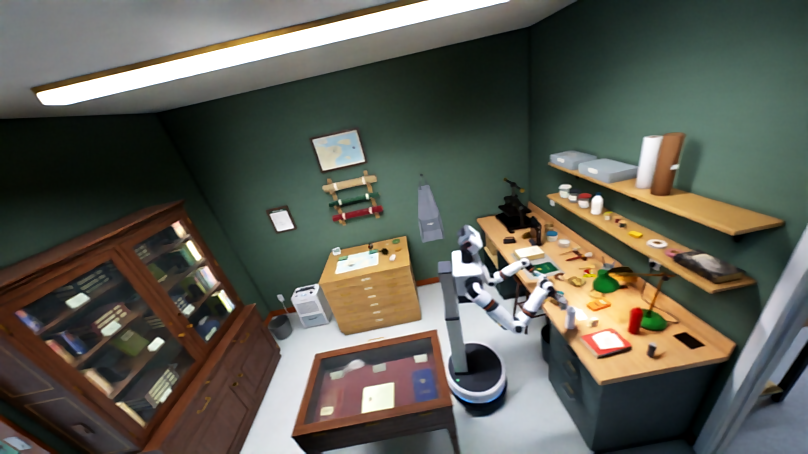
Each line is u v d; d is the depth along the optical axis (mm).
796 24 953
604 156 1978
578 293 1965
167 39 1013
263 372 2770
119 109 2094
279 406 2598
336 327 3408
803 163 1007
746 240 1232
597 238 2247
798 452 1634
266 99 2674
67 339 1492
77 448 1600
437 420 1451
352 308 3038
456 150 3021
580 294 1953
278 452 2230
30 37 786
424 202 3222
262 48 1193
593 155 2071
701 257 1358
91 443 1595
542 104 2631
